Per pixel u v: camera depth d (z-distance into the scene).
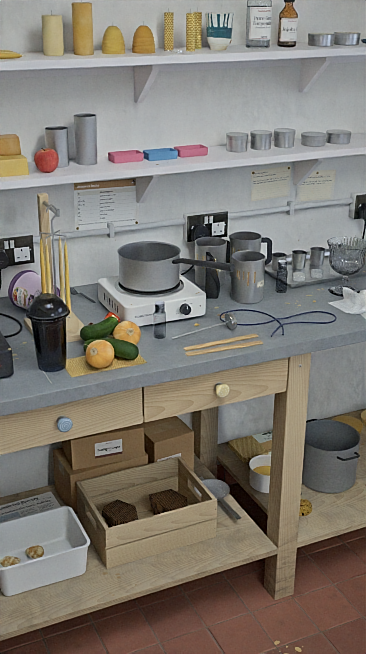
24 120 2.383
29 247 2.485
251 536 2.613
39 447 2.804
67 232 2.563
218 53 2.346
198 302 2.383
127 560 2.491
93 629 2.523
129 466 2.740
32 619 2.281
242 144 2.573
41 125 2.409
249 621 2.559
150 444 2.784
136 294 2.367
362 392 3.346
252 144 2.620
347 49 2.513
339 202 2.928
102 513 2.592
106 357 2.067
